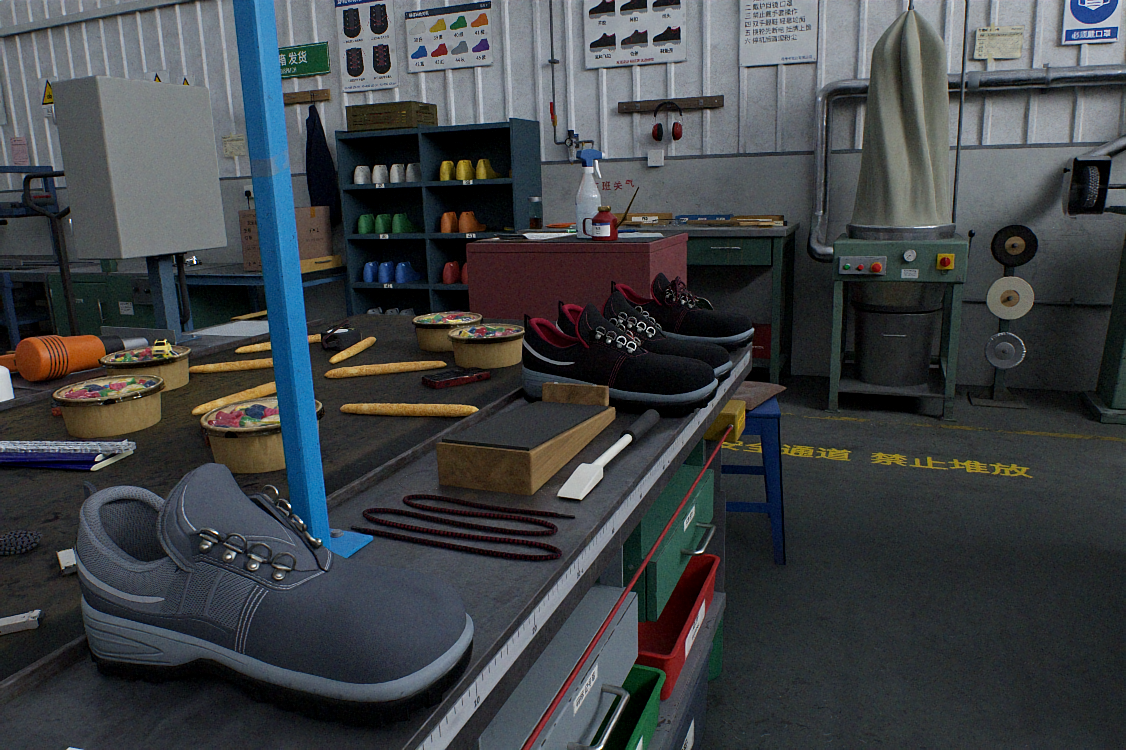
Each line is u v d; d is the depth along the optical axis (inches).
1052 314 151.87
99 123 62.75
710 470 53.93
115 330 67.78
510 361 58.56
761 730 61.67
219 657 20.52
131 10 218.75
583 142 177.56
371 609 19.74
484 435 36.13
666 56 168.33
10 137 251.52
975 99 149.19
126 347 63.10
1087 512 98.58
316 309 219.40
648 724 44.35
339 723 19.67
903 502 103.98
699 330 60.83
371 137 185.50
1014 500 103.18
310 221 190.27
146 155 66.62
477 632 23.63
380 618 19.48
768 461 86.81
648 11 167.58
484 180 173.94
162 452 41.17
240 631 20.19
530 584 26.41
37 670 21.51
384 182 188.50
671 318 61.67
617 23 170.61
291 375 26.86
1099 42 138.86
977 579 83.39
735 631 75.59
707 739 60.90
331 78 201.67
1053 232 148.66
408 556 28.69
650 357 45.85
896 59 133.52
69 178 65.47
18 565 28.62
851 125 158.55
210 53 214.39
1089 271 147.82
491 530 30.54
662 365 44.95
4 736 19.28
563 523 31.11
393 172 184.48
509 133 184.15
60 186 248.60
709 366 45.31
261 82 24.65
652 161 173.43
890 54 133.03
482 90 186.85
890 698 64.81
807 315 169.72
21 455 39.31
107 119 62.96
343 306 215.64
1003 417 138.45
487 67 185.06
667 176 174.30
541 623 26.02
